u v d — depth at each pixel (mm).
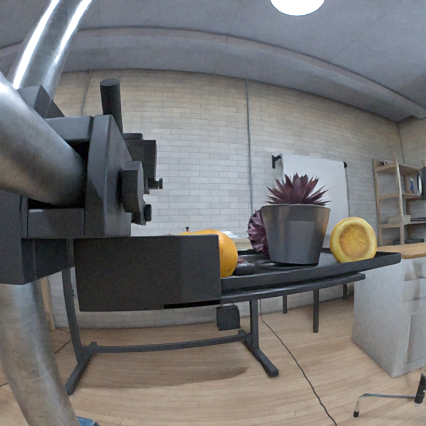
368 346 1436
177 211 2296
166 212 2258
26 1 732
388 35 1644
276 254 362
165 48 1938
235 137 2542
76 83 1944
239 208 2515
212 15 1575
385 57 1996
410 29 1469
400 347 1096
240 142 2559
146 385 1169
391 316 1205
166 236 211
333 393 1069
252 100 2640
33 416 100
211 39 1793
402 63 2030
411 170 3188
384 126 3459
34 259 120
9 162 53
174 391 1142
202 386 1215
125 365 1367
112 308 189
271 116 2712
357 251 318
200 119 2418
